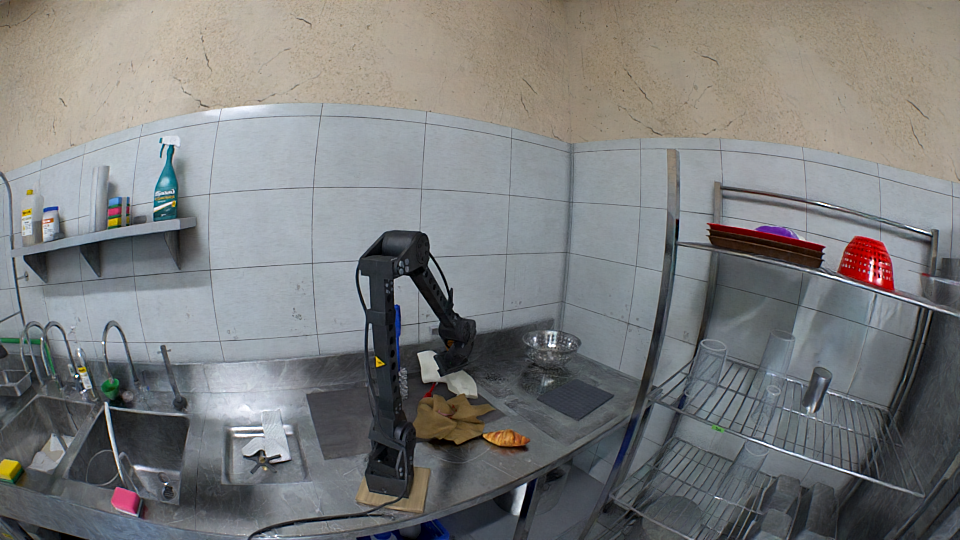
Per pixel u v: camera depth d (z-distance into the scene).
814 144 0.503
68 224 0.305
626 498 1.264
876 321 0.285
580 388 1.191
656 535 0.711
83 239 0.321
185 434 0.632
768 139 0.695
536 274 1.575
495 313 1.483
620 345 1.394
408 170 1.164
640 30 1.059
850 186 0.382
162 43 0.434
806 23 0.285
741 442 0.791
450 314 0.892
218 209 0.809
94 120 0.306
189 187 0.723
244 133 0.807
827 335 0.512
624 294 1.373
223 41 0.632
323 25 0.848
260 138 0.847
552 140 1.500
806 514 0.242
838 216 0.460
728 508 0.729
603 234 1.458
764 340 0.782
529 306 1.586
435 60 1.125
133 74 0.389
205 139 0.721
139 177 0.566
